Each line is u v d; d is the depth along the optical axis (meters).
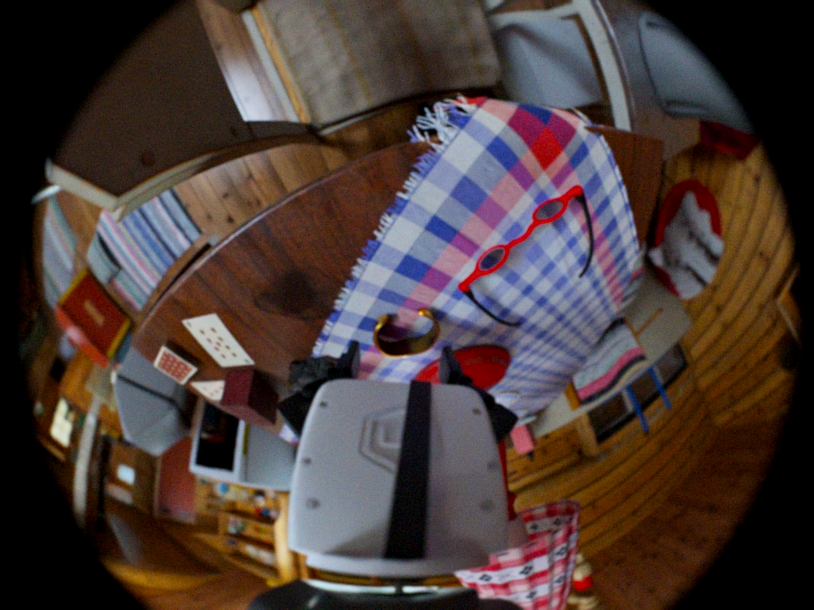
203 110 0.068
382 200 0.135
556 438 1.169
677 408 0.784
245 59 0.251
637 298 1.100
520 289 0.220
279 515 1.101
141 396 0.410
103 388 0.557
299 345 0.220
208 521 2.148
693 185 0.353
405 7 0.118
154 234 0.545
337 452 0.081
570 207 0.154
